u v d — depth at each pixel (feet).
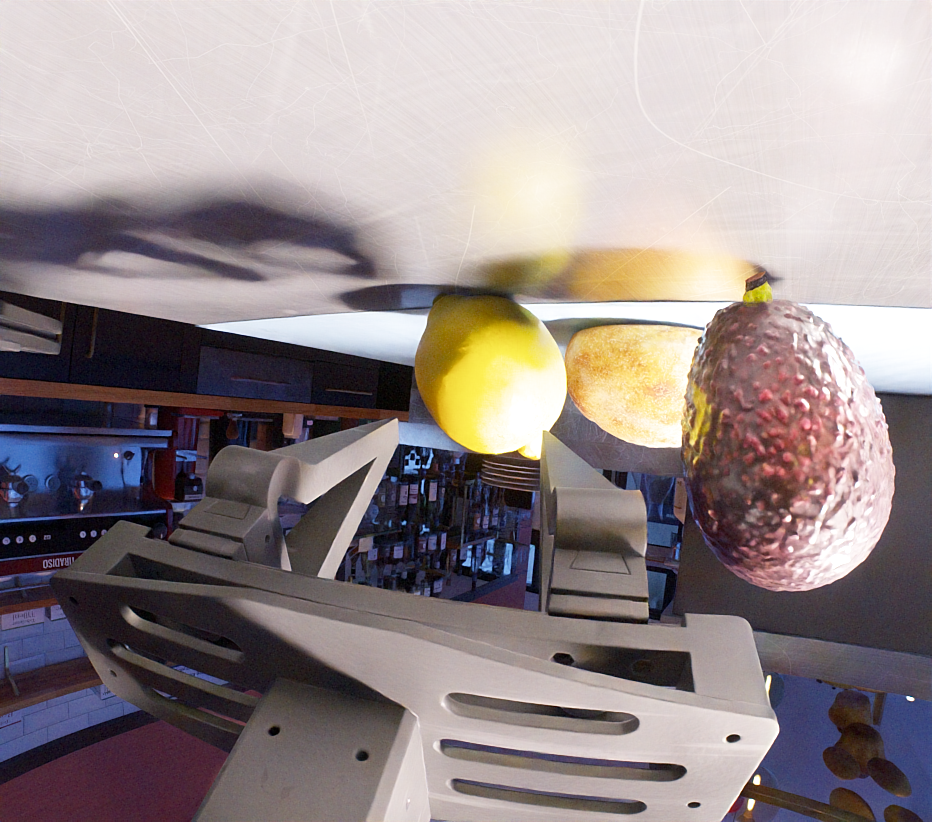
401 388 9.030
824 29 0.171
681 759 0.258
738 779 0.260
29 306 3.514
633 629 0.303
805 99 0.218
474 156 0.340
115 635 0.322
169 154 0.334
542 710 0.337
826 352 0.433
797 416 0.421
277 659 0.282
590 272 0.595
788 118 0.237
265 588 0.330
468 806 0.319
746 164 0.297
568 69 0.232
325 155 0.347
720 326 0.506
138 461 5.214
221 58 0.226
